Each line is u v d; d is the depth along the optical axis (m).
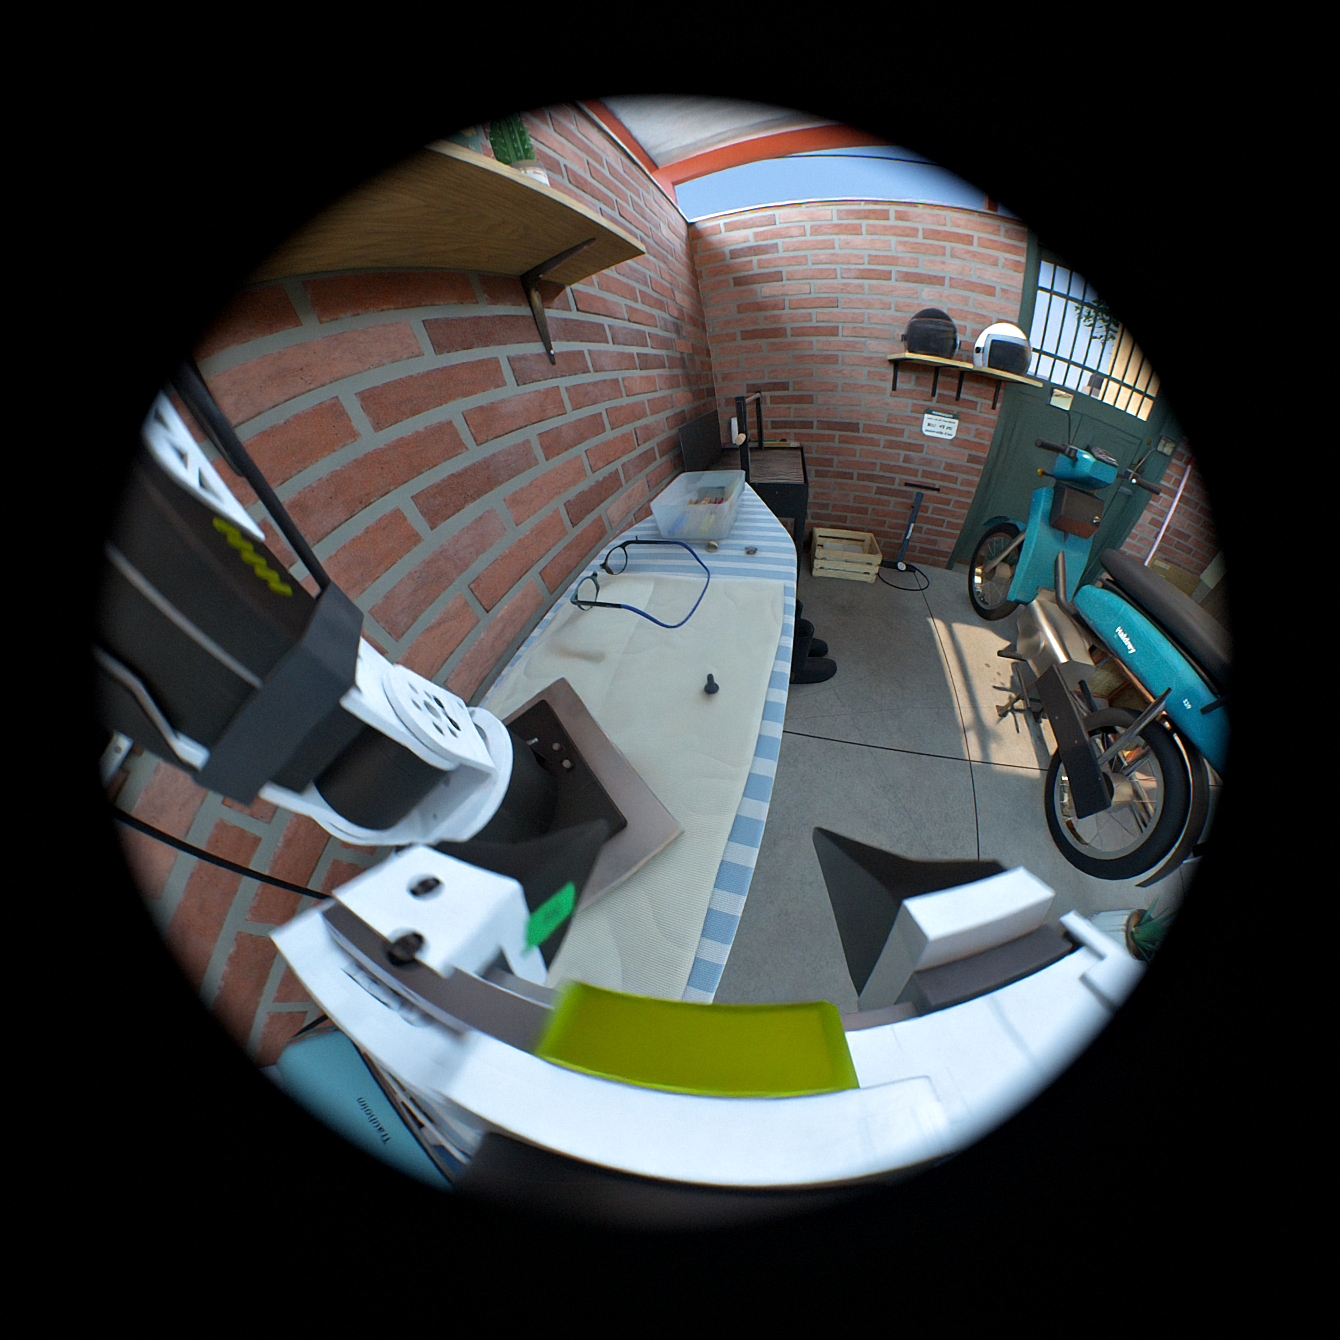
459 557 0.349
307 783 0.063
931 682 1.057
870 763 0.932
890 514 1.437
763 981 0.578
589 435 0.530
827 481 1.468
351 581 0.223
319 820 0.069
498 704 0.314
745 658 0.287
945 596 1.349
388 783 0.086
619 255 0.252
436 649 0.341
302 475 0.146
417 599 0.304
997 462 0.932
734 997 0.562
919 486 1.167
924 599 1.370
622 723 0.269
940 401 0.843
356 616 0.090
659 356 0.697
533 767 0.183
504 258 0.181
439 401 0.247
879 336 0.754
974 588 1.222
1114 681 0.544
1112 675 0.544
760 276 0.723
